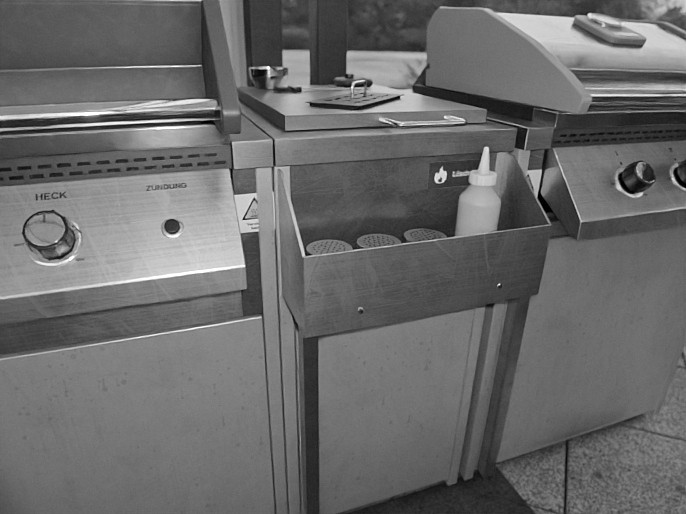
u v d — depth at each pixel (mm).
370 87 1183
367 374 933
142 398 785
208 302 762
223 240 643
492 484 1214
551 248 973
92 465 801
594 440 1360
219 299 766
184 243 627
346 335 879
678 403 1500
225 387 832
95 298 587
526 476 1245
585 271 1036
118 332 729
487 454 1126
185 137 642
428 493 1188
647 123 918
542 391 1149
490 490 1197
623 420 1432
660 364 1293
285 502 994
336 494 1038
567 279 1026
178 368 786
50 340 698
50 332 693
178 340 767
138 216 623
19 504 782
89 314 703
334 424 955
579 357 1148
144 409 794
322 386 906
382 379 952
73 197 608
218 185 666
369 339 901
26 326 678
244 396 853
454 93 1120
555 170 863
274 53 1326
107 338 736
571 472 1255
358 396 947
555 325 1071
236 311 785
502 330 1016
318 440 911
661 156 937
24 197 592
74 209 604
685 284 1189
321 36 1351
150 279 602
